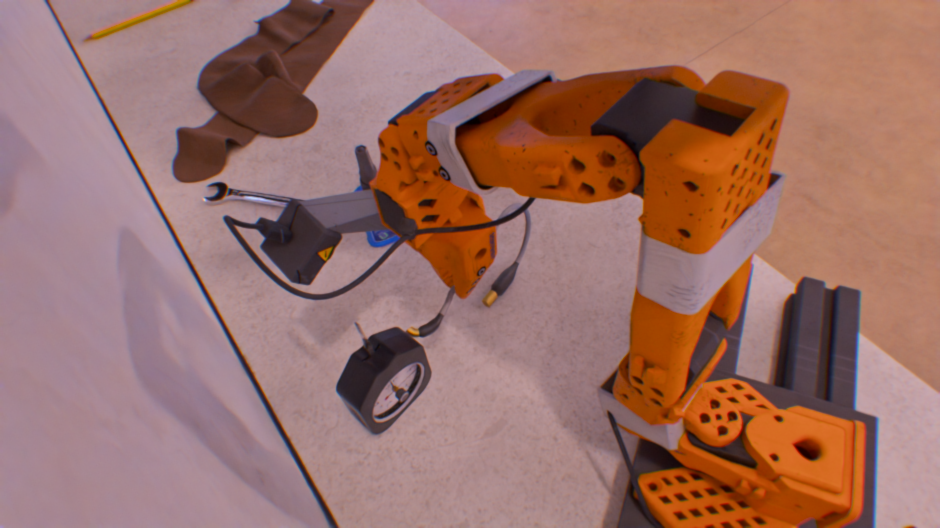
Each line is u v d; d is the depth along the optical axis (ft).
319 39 2.375
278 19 2.454
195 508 0.602
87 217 0.936
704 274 0.645
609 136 0.625
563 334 1.533
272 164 1.990
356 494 1.343
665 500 1.109
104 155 1.535
